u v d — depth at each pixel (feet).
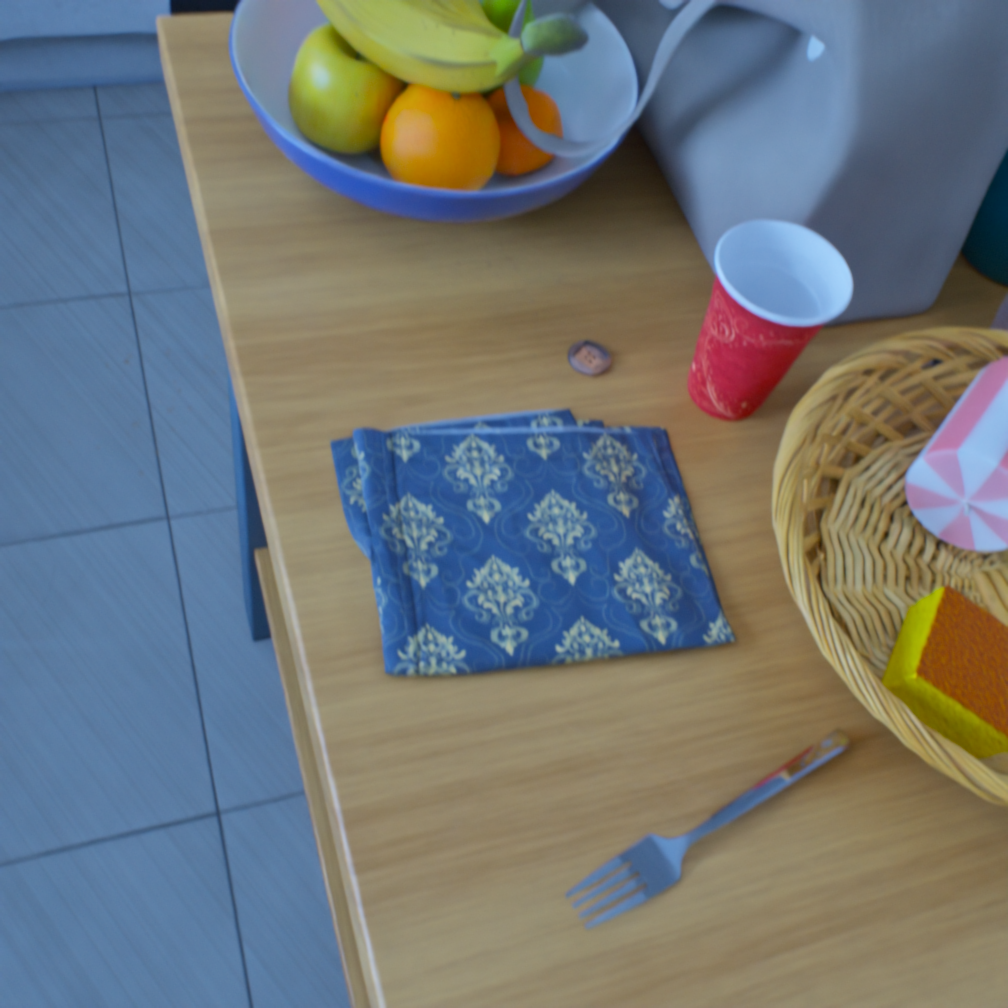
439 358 2.249
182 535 5.277
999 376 2.097
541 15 2.587
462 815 1.740
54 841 4.426
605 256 2.491
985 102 2.138
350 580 1.938
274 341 2.207
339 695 1.817
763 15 2.391
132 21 6.423
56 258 6.095
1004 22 2.013
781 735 1.903
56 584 5.035
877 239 2.328
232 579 5.189
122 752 4.663
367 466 2.025
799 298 2.165
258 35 2.395
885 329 2.502
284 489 2.020
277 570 1.985
